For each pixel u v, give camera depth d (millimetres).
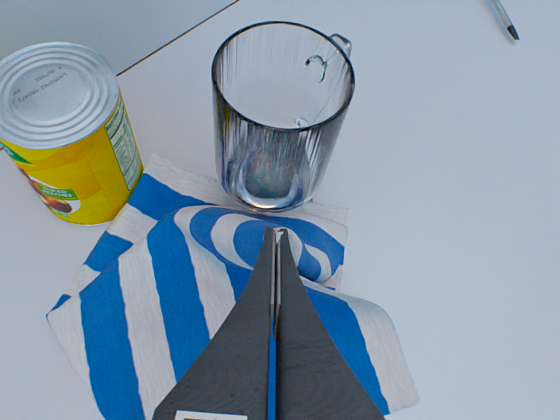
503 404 314
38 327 309
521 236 373
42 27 319
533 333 338
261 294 175
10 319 309
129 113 390
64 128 260
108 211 333
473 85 439
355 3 473
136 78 406
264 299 172
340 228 351
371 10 471
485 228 373
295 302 172
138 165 339
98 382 285
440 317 337
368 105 417
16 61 278
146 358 298
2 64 276
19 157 266
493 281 353
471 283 351
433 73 441
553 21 491
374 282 344
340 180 380
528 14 492
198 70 416
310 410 127
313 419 124
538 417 313
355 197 374
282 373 141
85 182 292
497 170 399
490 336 334
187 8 415
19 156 265
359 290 341
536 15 493
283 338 154
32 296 317
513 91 441
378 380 313
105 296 309
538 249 369
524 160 406
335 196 373
